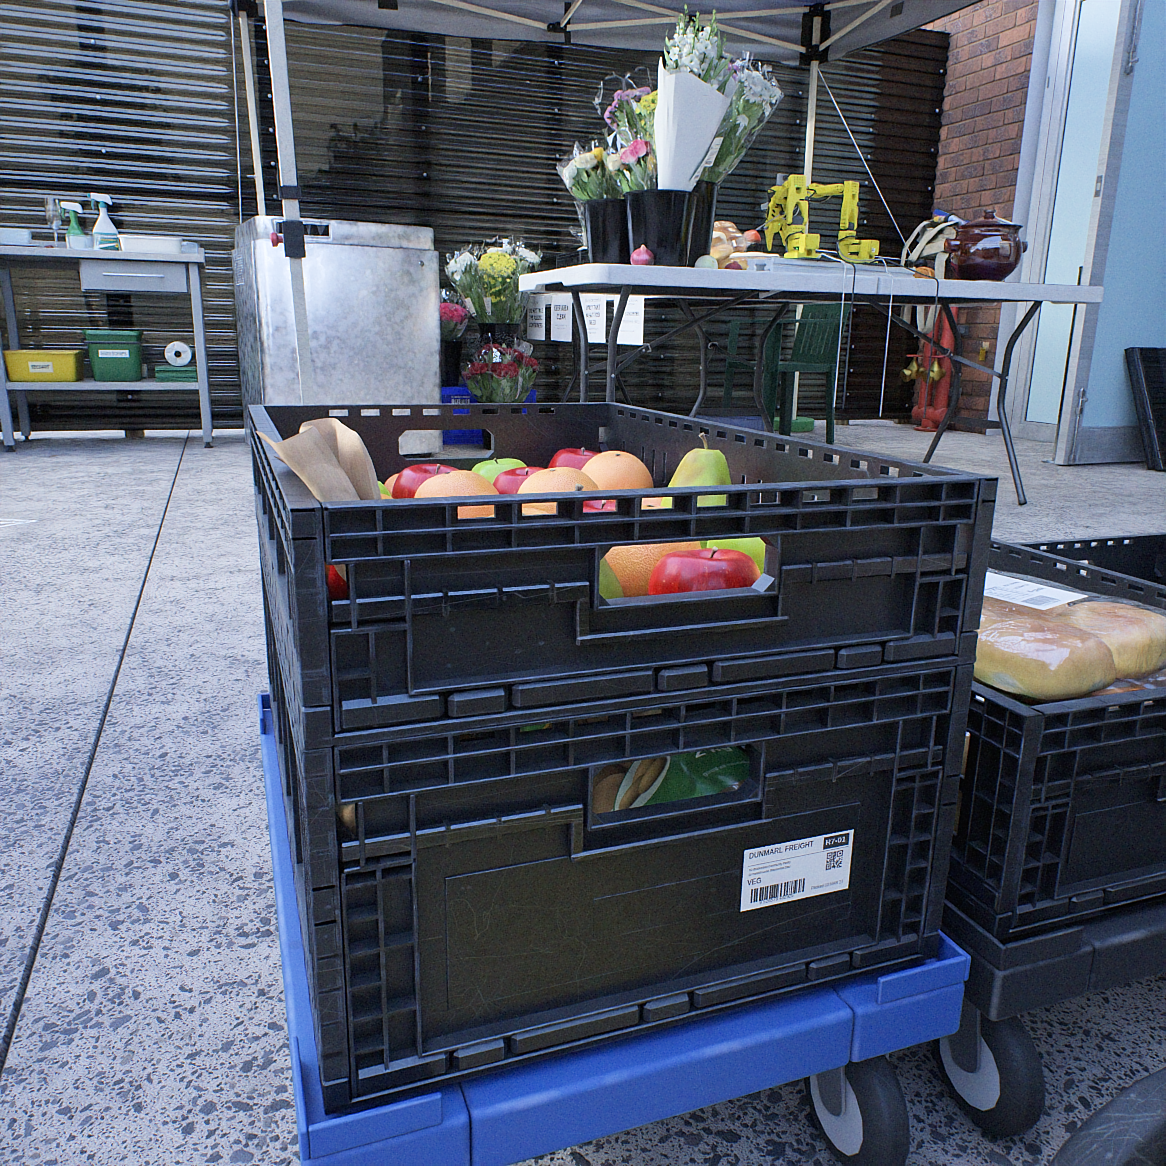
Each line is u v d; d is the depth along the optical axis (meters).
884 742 0.570
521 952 0.513
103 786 1.191
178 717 1.404
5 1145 0.670
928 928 0.609
